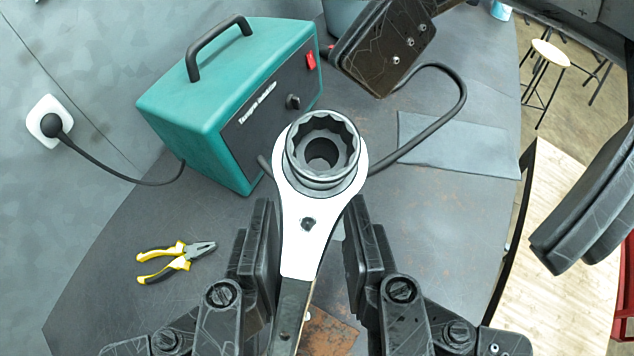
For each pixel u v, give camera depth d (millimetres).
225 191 466
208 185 478
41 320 324
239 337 54
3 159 220
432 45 658
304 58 426
